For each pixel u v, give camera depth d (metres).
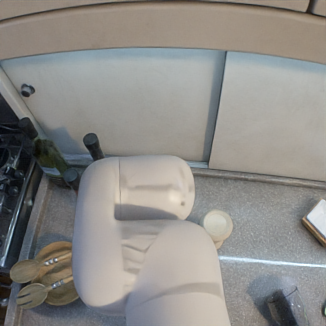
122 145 0.797
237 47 0.224
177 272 0.191
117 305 0.203
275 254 0.698
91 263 0.204
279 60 0.407
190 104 0.592
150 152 0.808
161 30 0.223
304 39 0.195
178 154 0.793
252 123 0.577
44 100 0.650
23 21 0.227
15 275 0.714
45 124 0.748
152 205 0.265
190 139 0.715
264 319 0.640
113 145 0.804
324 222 0.682
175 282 0.186
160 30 0.223
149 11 0.206
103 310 0.209
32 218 0.810
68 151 0.874
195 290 0.182
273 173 0.749
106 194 0.247
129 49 0.477
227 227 0.571
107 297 0.200
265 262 0.694
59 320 0.714
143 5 0.203
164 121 0.665
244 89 0.491
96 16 0.217
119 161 0.280
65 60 0.520
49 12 0.220
